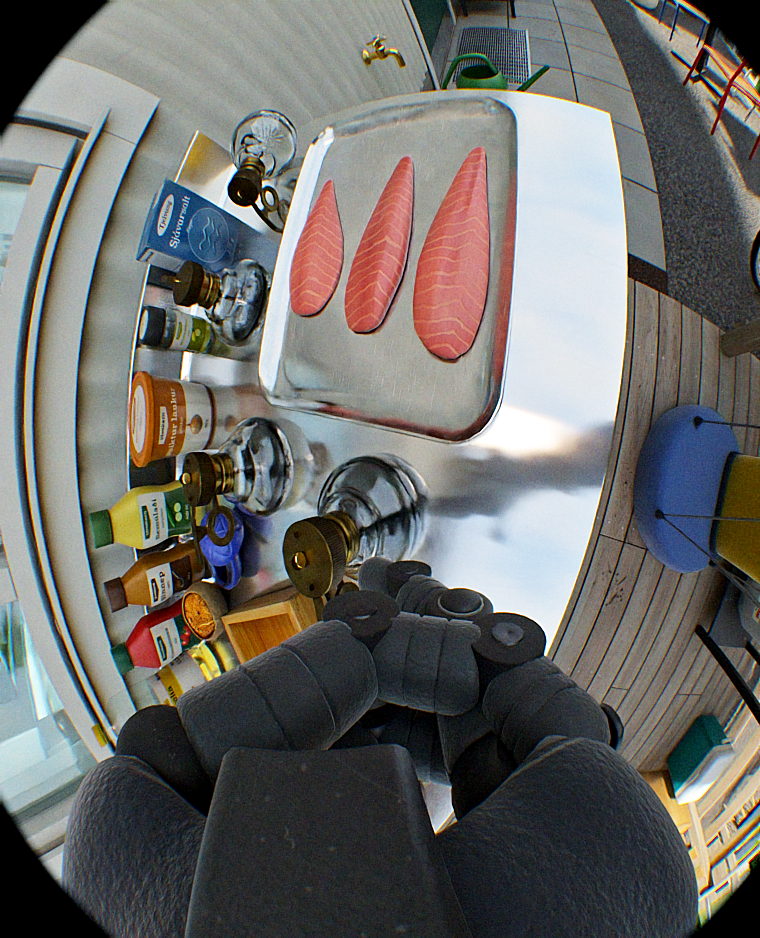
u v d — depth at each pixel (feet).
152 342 0.782
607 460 0.576
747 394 1.780
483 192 0.574
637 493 2.620
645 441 2.605
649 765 2.504
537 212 0.563
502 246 0.588
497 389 0.609
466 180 0.574
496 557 0.701
